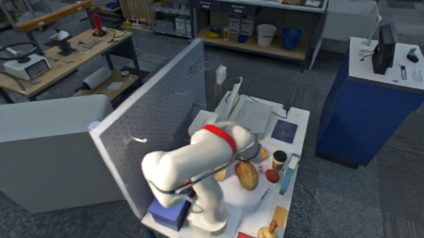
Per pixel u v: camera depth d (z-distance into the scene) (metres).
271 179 1.028
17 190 1.655
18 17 4.645
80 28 4.825
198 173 0.563
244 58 3.720
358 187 2.014
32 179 1.598
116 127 0.652
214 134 0.621
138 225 1.819
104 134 0.616
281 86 3.136
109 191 1.849
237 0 3.074
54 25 4.978
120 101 2.979
